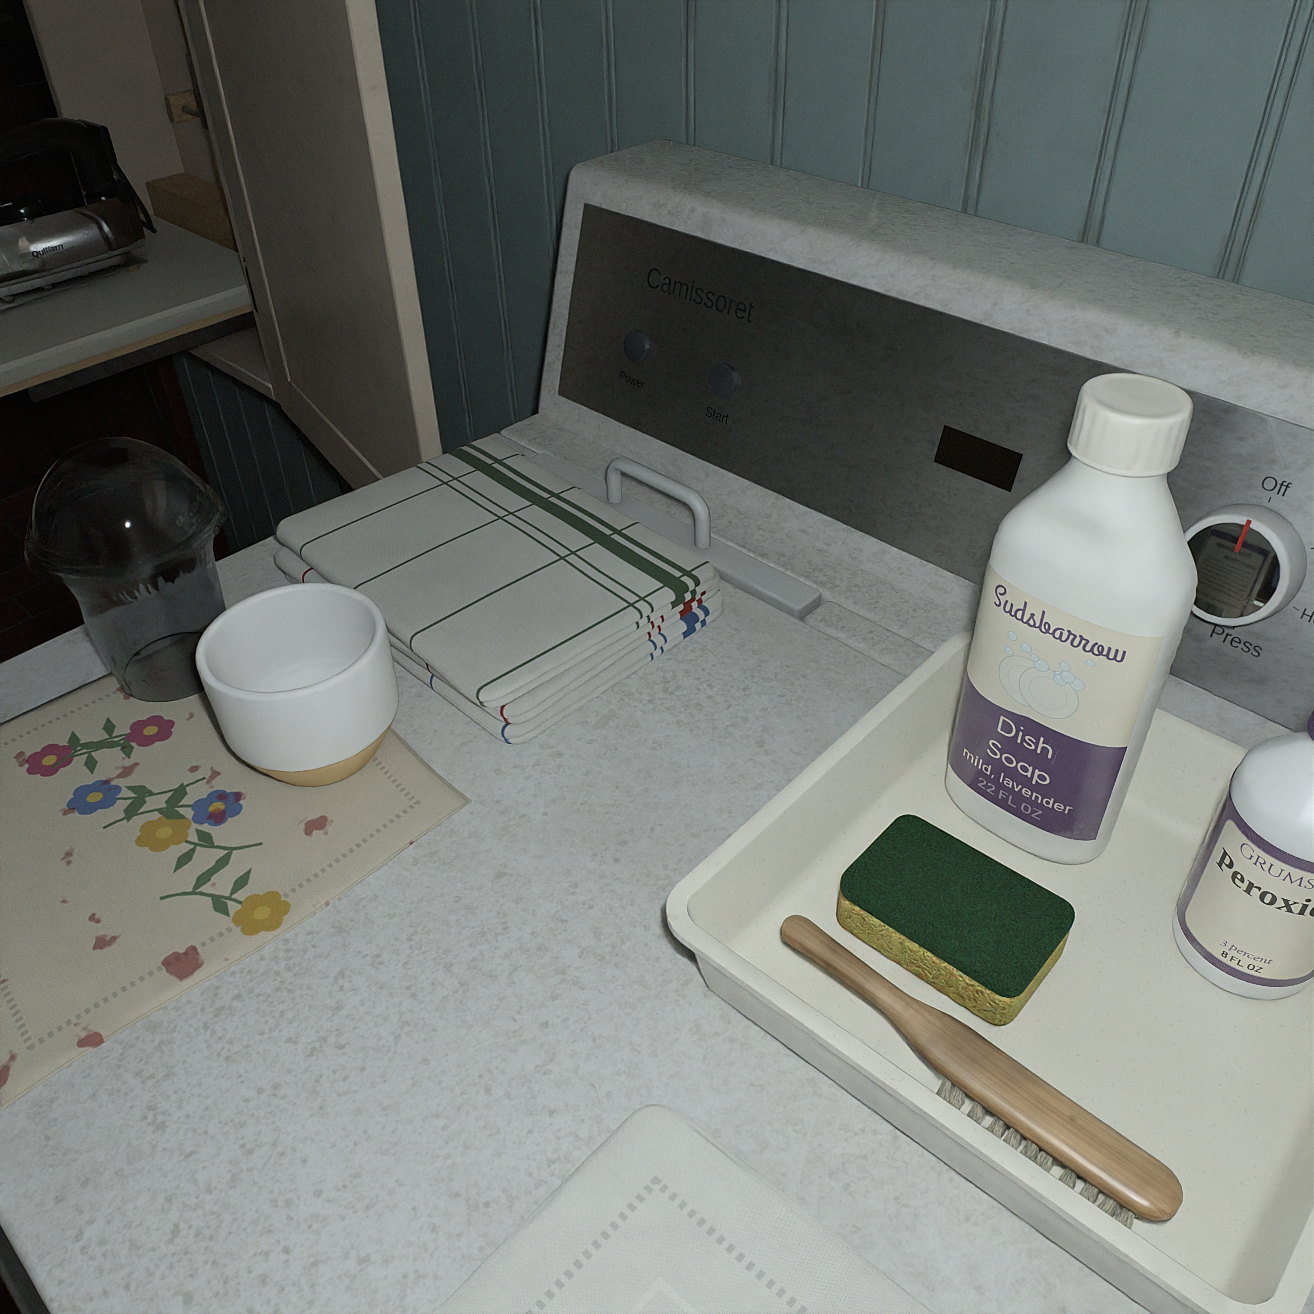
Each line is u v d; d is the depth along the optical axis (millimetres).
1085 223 650
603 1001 459
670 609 622
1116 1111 415
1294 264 580
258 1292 372
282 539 676
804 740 577
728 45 762
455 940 484
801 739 577
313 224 889
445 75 983
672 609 629
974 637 480
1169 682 581
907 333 634
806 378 687
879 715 517
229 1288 373
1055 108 629
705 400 745
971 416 620
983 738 493
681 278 734
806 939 444
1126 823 526
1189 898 453
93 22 1257
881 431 661
